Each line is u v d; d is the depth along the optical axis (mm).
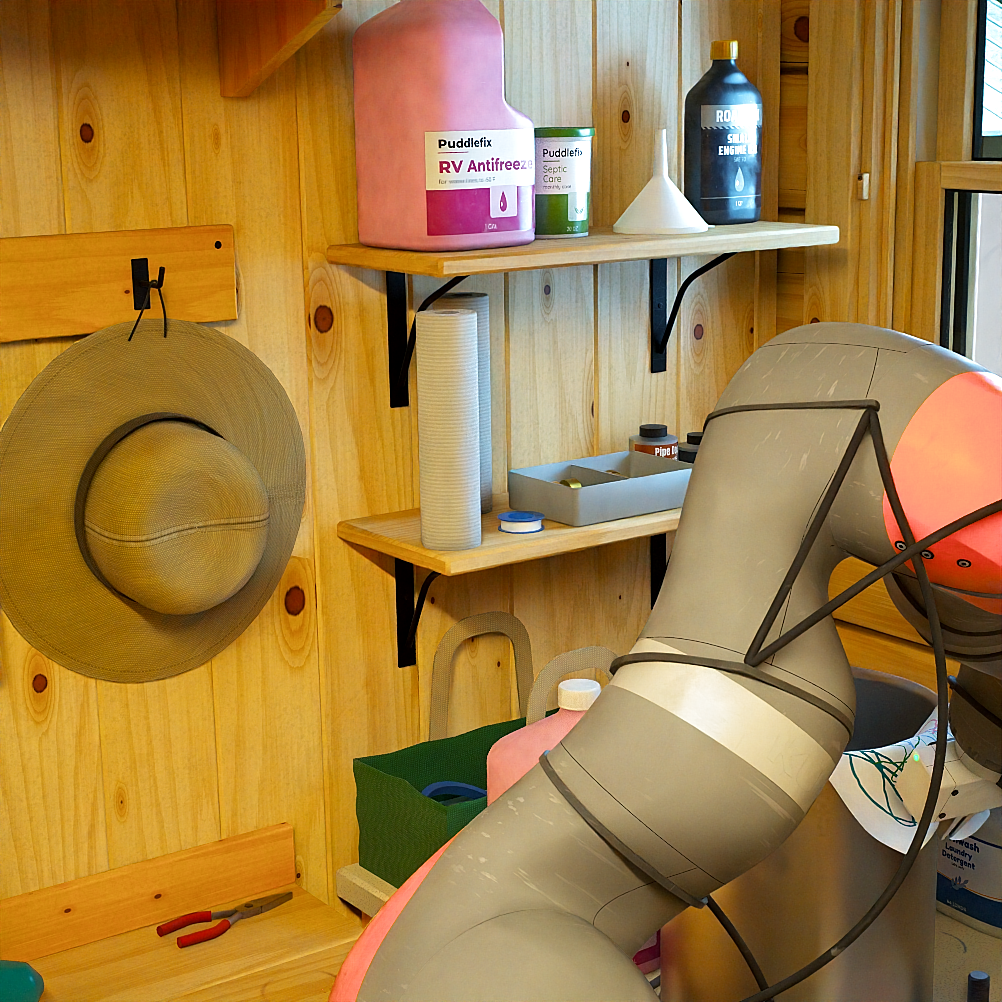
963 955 1924
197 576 1870
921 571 1043
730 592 1049
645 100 2263
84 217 1864
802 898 1642
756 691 1018
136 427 1874
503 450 2225
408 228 1917
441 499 1942
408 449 2143
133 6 1857
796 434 1080
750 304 2424
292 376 2036
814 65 2314
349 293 2061
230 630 2035
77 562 1899
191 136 1917
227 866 2069
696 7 2286
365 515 2123
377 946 1047
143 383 1899
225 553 1884
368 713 2172
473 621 2211
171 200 1916
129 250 1876
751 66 2355
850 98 2274
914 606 1219
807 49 2365
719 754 1011
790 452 1081
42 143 1826
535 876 1044
